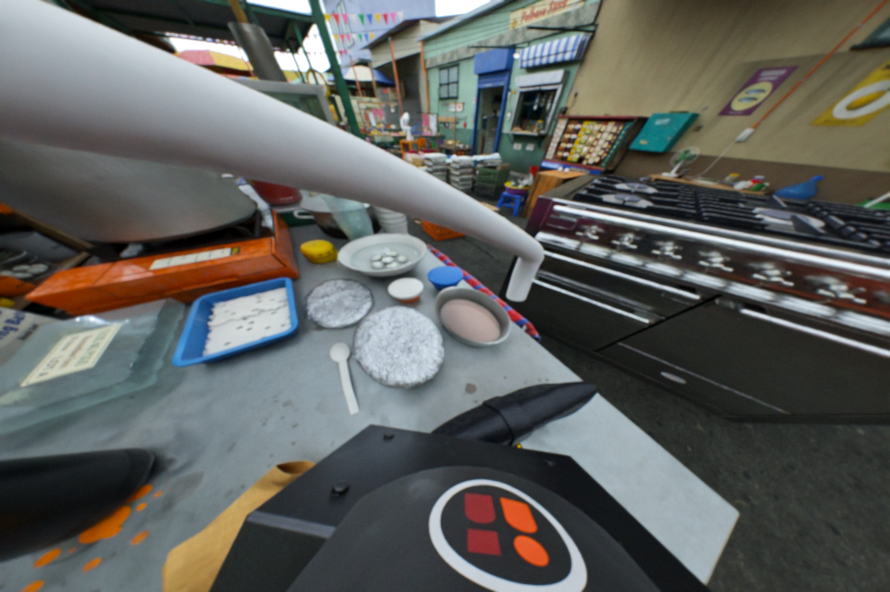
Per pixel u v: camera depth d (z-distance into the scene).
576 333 0.993
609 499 0.087
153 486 0.178
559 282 0.822
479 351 0.292
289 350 0.285
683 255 0.528
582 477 0.102
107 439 0.203
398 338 0.261
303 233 0.566
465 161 2.966
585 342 1.004
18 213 1.189
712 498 0.182
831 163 2.001
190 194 0.313
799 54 1.882
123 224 0.289
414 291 0.338
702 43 2.236
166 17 1.587
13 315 0.843
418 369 0.229
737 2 1.988
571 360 1.050
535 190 2.292
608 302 0.761
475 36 4.173
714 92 2.321
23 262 1.286
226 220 0.362
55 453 0.194
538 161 4.388
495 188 2.921
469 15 3.918
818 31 1.779
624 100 2.920
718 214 0.512
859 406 0.552
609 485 0.187
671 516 0.173
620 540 0.065
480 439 0.152
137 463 0.175
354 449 0.103
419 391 0.247
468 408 0.234
